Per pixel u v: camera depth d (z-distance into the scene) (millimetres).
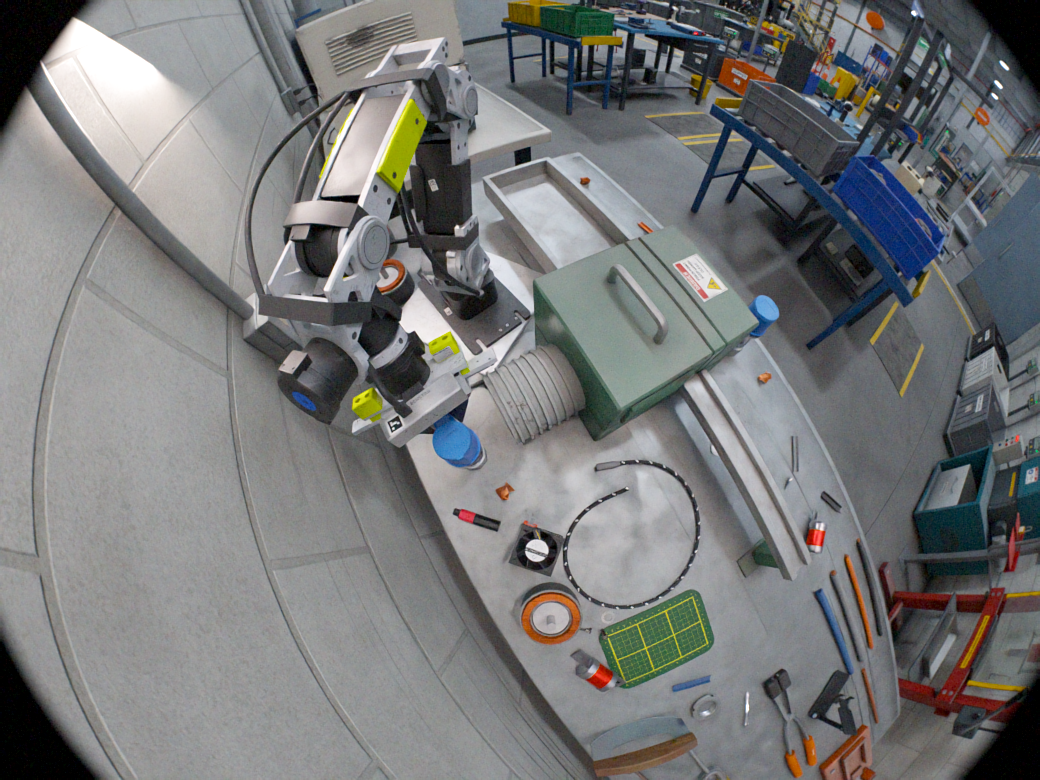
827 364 1508
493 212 720
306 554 262
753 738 300
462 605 565
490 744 284
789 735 281
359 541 376
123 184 100
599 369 371
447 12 470
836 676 313
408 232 416
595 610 439
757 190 1787
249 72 435
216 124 292
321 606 235
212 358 242
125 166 107
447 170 348
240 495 214
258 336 322
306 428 390
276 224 516
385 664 257
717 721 334
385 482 571
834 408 1415
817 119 967
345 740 135
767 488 403
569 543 479
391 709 209
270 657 141
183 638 85
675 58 3400
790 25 3837
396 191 251
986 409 840
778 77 3385
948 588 680
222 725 63
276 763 70
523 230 581
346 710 164
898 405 1383
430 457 532
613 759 266
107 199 93
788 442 512
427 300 626
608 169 2077
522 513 498
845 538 433
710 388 453
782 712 304
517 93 2644
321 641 203
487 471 522
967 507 650
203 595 121
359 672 215
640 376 367
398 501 582
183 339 202
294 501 290
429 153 336
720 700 344
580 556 471
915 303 1677
